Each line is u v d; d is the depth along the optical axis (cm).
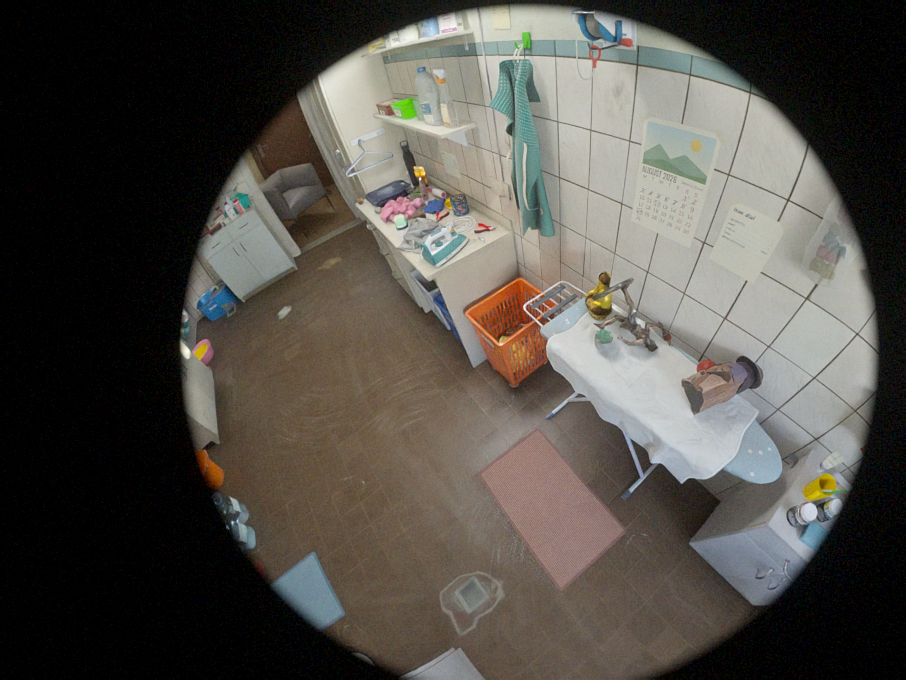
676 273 99.5
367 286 290.5
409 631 130.4
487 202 172.0
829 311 65.6
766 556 88.1
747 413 94.3
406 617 134.5
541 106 100.6
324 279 306.7
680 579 135.3
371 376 225.3
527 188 118.6
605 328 120.8
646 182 88.1
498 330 198.4
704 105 62.2
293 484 179.1
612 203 103.6
